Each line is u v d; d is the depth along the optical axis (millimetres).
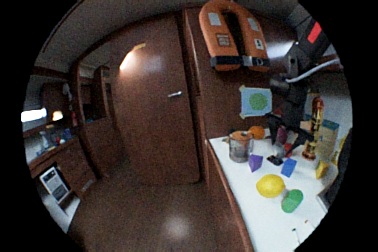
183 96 865
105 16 417
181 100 874
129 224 558
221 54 342
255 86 447
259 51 325
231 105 475
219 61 347
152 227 567
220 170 250
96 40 707
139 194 969
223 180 213
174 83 837
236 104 473
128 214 673
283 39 345
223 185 202
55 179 376
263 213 115
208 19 296
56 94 663
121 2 341
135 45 734
